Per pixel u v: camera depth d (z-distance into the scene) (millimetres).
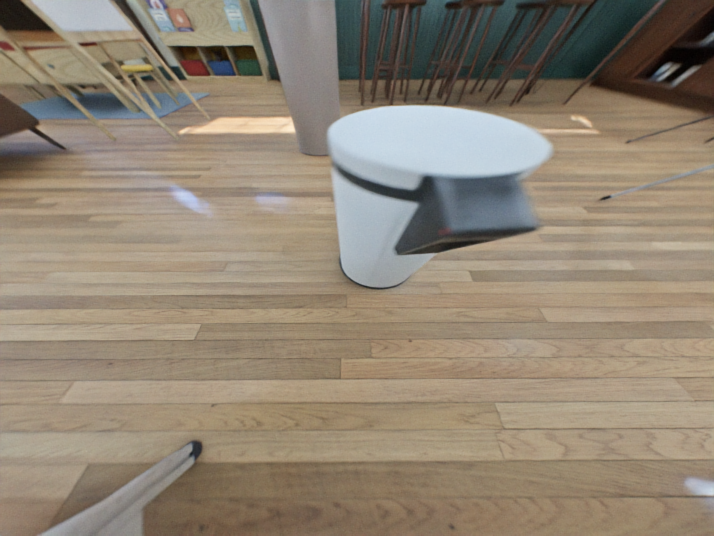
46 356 417
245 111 1636
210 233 666
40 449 325
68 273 558
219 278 547
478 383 385
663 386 381
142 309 486
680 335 444
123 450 324
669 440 332
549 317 472
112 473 308
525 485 299
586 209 753
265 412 356
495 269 566
